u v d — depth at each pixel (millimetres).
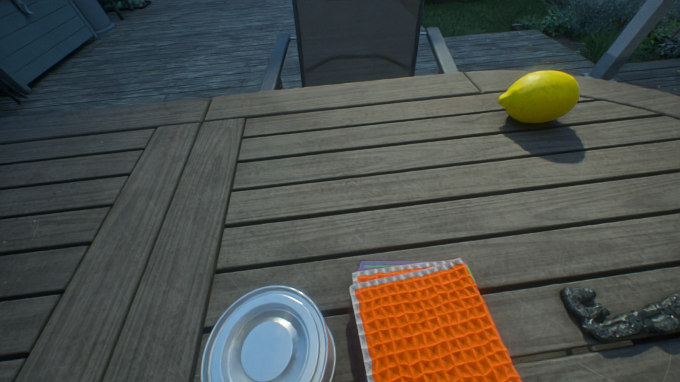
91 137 403
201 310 228
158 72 2227
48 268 261
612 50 1720
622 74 1887
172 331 218
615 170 313
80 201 318
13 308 236
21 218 304
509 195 296
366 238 268
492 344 184
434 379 173
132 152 375
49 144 396
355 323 217
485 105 414
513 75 470
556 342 202
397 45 902
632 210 276
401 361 180
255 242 271
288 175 332
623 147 339
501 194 307
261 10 3249
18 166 365
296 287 238
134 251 268
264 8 3301
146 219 294
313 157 352
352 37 897
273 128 398
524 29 2659
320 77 974
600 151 336
